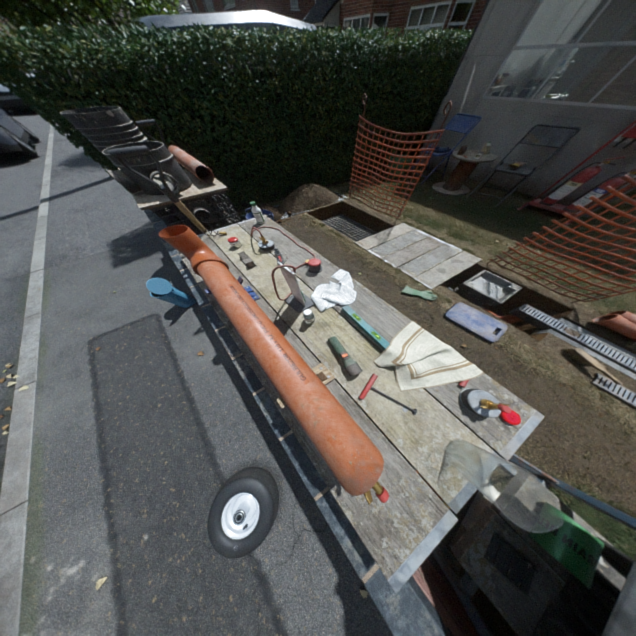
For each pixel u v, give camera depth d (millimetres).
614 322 1179
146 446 947
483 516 575
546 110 1841
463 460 439
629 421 963
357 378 556
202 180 1069
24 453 939
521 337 1255
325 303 702
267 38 1324
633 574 294
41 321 1426
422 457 444
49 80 1047
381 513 392
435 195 2498
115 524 789
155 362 1211
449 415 494
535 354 1181
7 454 938
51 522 797
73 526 789
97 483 868
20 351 1276
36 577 712
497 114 2080
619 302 1394
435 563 659
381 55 1746
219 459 909
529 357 1172
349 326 663
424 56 1981
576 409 996
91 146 1423
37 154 4281
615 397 1023
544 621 452
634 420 960
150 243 2005
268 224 1081
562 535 489
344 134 2205
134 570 716
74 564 728
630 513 767
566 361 1152
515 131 2087
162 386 1120
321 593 676
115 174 910
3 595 687
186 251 627
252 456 913
